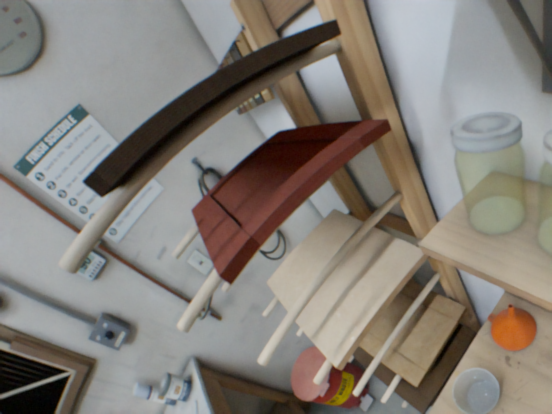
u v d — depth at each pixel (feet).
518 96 0.830
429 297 2.714
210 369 2.292
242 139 1.801
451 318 2.590
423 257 1.754
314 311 1.553
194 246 1.740
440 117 1.071
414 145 1.326
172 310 1.610
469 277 2.625
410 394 2.688
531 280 0.900
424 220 1.762
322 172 0.751
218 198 0.877
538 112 0.862
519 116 0.913
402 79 0.918
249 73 0.316
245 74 0.308
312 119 1.304
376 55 0.763
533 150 1.041
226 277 0.534
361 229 1.320
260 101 1.179
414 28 0.656
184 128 0.301
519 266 0.930
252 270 2.741
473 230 1.026
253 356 3.117
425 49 0.742
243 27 0.497
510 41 0.630
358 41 0.646
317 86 1.092
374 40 0.701
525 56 0.667
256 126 1.884
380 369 2.827
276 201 0.658
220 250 0.570
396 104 1.079
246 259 0.591
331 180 1.787
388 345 2.021
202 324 2.098
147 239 1.108
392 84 0.961
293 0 0.492
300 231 3.357
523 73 0.732
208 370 2.229
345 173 1.859
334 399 3.711
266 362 0.963
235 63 0.266
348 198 2.025
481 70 0.775
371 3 0.557
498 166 1.218
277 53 0.347
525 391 1.909
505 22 0.567
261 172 0.901
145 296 1.214
